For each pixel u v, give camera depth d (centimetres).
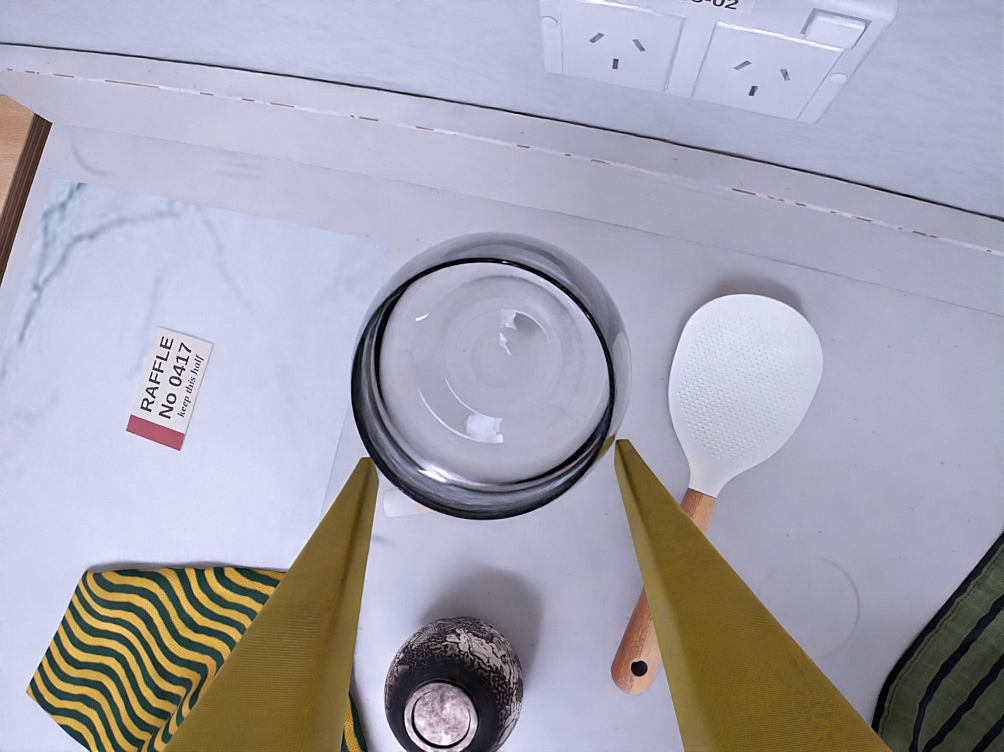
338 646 13.1
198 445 41.9
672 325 39.4
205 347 42.3
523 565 39.1
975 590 35.9
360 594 15.4
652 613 14.5
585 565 38.7
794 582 37.2
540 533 39.1
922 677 35.6
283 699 11.4
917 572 36.5
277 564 40.6
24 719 41.5
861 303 38.3
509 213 41.2
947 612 36.0
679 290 39.6
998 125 22.7
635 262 40.0
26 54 36.3
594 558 38.6
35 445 43.3
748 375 38.2
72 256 44.3
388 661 39.4
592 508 38.9
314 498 40.7
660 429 38.9
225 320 42.5
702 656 11.7
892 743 34.9
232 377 42.1
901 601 36.4
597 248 40.4
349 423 41.0
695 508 36.2
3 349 44.3
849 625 36.7
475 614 39.1
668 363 39.3
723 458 37.1
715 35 21.3
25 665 41.9
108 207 44.4
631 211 37.2
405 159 37.8
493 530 39.4
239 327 42.3
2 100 46.7
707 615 12.6
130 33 32.9
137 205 44.1
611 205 37.1
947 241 29.6
